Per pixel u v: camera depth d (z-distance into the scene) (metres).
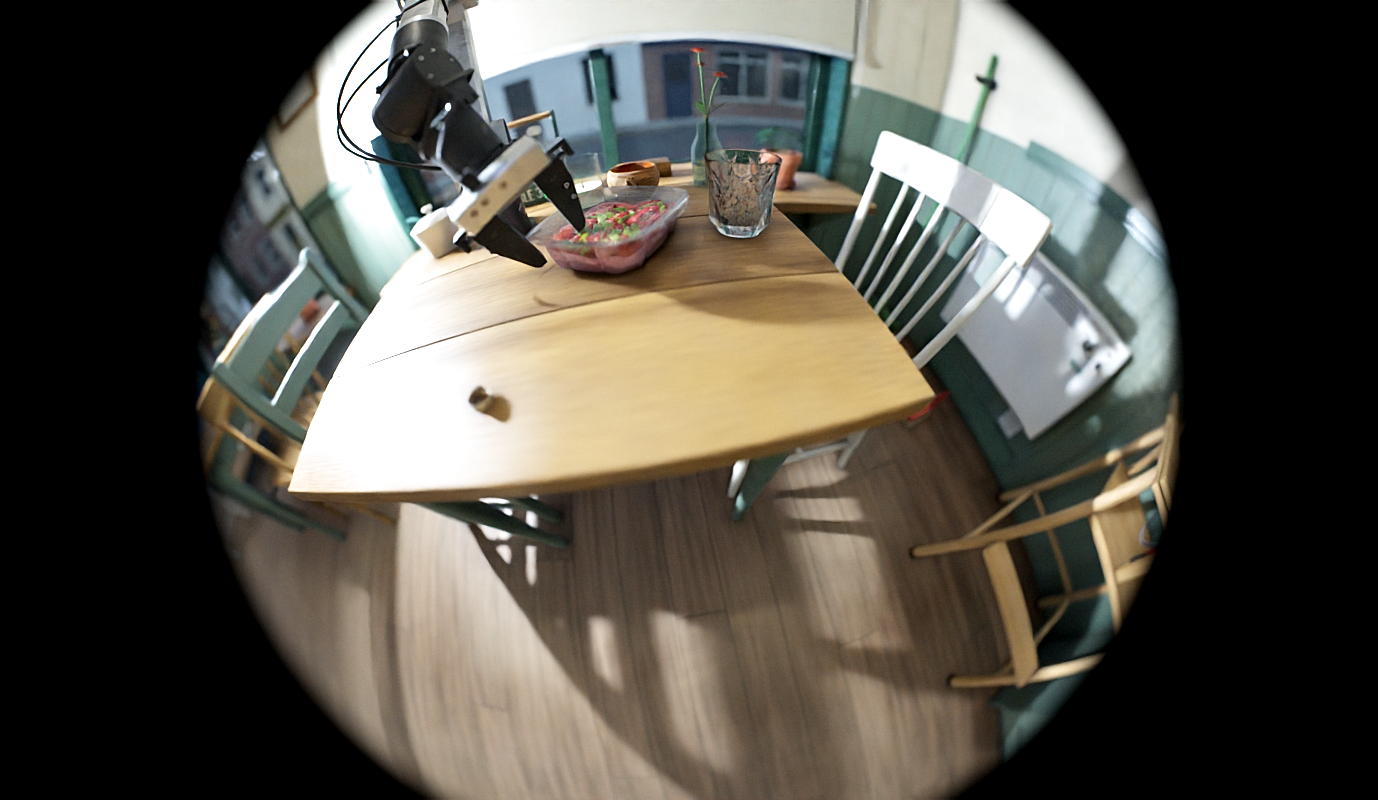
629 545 0.799
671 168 0.572
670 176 0.529
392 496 0.167
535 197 0.483
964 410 0.955
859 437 0.729
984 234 0.317
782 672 0.558
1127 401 0.274
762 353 0.229
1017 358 0.630
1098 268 0.317
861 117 0.703
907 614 0.598
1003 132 0.449
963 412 0.962
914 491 0.827
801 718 0.464
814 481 0.888
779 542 0.784
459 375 0.231
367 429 0.197
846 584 0.687
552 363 0.233
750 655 0.597
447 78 0.113
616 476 0.183
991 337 0.725
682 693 0.539
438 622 0.597
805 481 0.891
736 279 0.291
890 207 1.010
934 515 0.766
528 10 0.329
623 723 0.478
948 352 1.019
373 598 0.587
